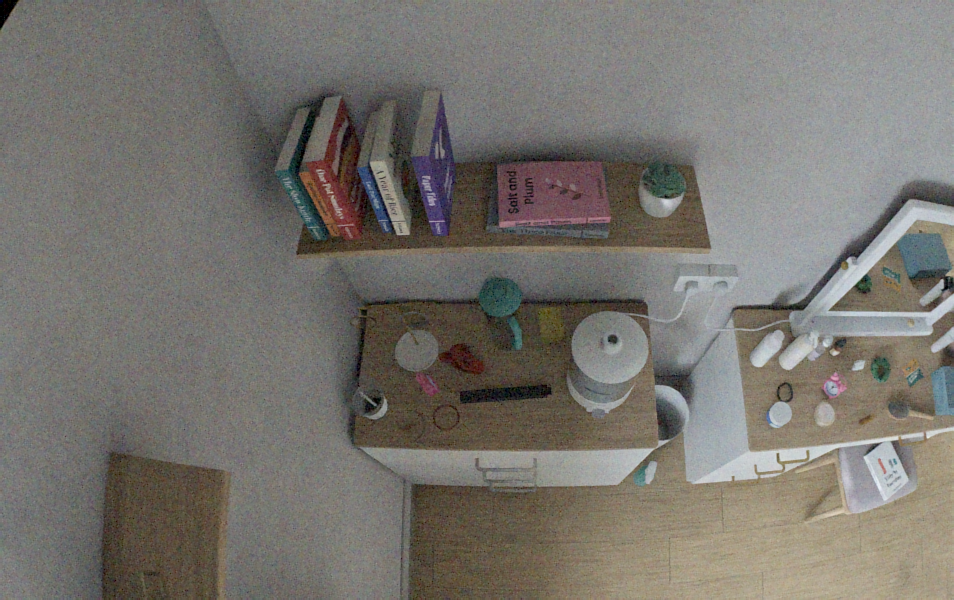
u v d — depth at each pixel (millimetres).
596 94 864
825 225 1174
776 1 636
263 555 877
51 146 372
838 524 1957
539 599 1917
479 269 1417
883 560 1861
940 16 556
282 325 1038
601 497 2074
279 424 1008
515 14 711
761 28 691
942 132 809
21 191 336
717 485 2069
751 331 1540
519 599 1919
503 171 969
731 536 1979
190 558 448
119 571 435
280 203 1008
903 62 679
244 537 817
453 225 971
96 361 484
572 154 1011
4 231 318
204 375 740
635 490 2080
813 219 1157
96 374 483
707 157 996
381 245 959
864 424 1384
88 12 367
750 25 690
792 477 2060
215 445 760
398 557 1873
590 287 1502
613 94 862
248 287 891
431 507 2076
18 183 330
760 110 862
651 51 767
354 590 1361
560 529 2029
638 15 702
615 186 998
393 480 1881
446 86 849
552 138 971
